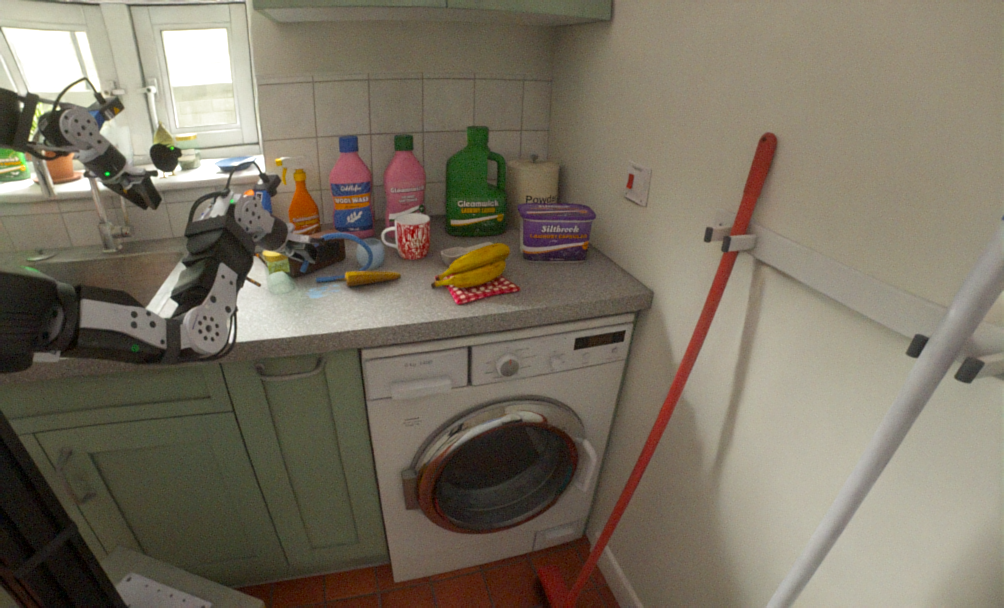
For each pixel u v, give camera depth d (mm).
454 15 1053
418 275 1044
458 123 1344
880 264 509
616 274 1073
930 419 469
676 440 947
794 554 650
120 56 1247
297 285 984
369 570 1277
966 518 449
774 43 618
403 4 882
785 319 659
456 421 1001
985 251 361
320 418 948
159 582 768
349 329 831
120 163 680
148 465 881
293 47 1136
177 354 482
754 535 730
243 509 988
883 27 478
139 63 1280
